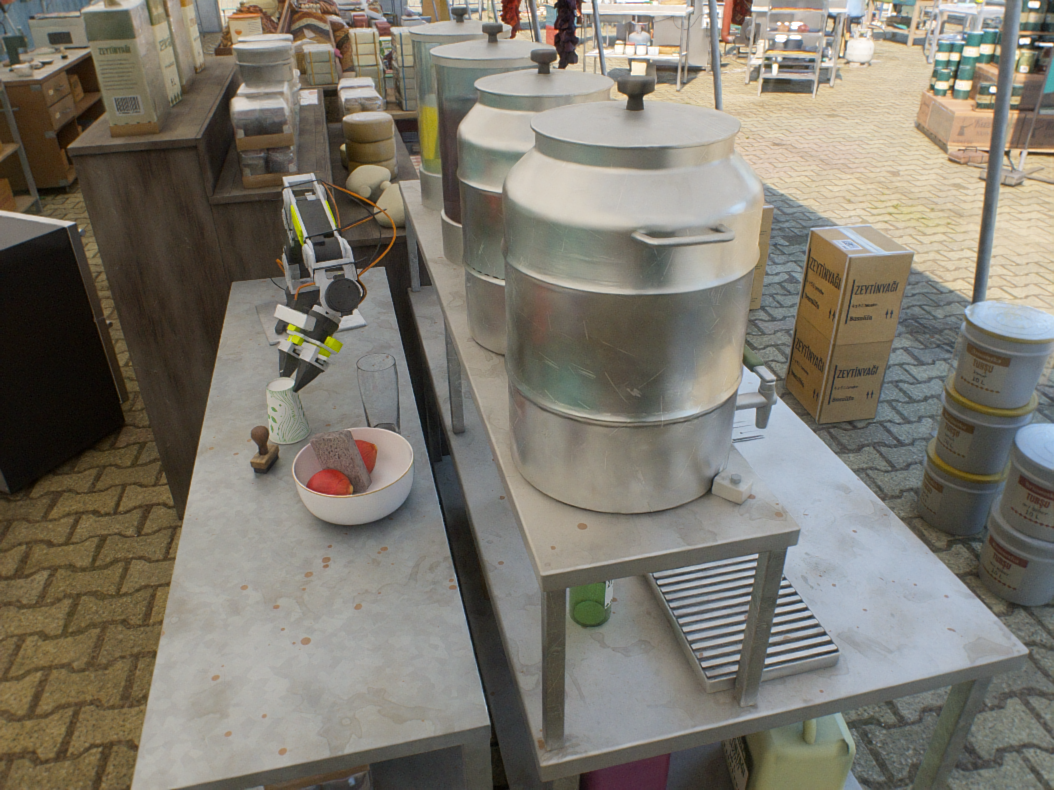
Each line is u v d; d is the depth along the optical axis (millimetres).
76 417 2972
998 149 2392
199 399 2489
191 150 2131
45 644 2222
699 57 10389
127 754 1920
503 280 1235
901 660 1160
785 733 1441
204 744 966
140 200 2162
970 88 6913
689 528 933
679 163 784
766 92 9211
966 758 1877
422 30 1792
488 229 1208
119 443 3095
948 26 14967
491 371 1265
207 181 2162
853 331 2942
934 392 3338
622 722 1079
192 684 1043
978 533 2569
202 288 2321
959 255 4696
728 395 925
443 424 1754
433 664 1068
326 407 1642
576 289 819
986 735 1929
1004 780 1825
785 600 1230
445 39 1759
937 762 1326
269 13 6595
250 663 1073
